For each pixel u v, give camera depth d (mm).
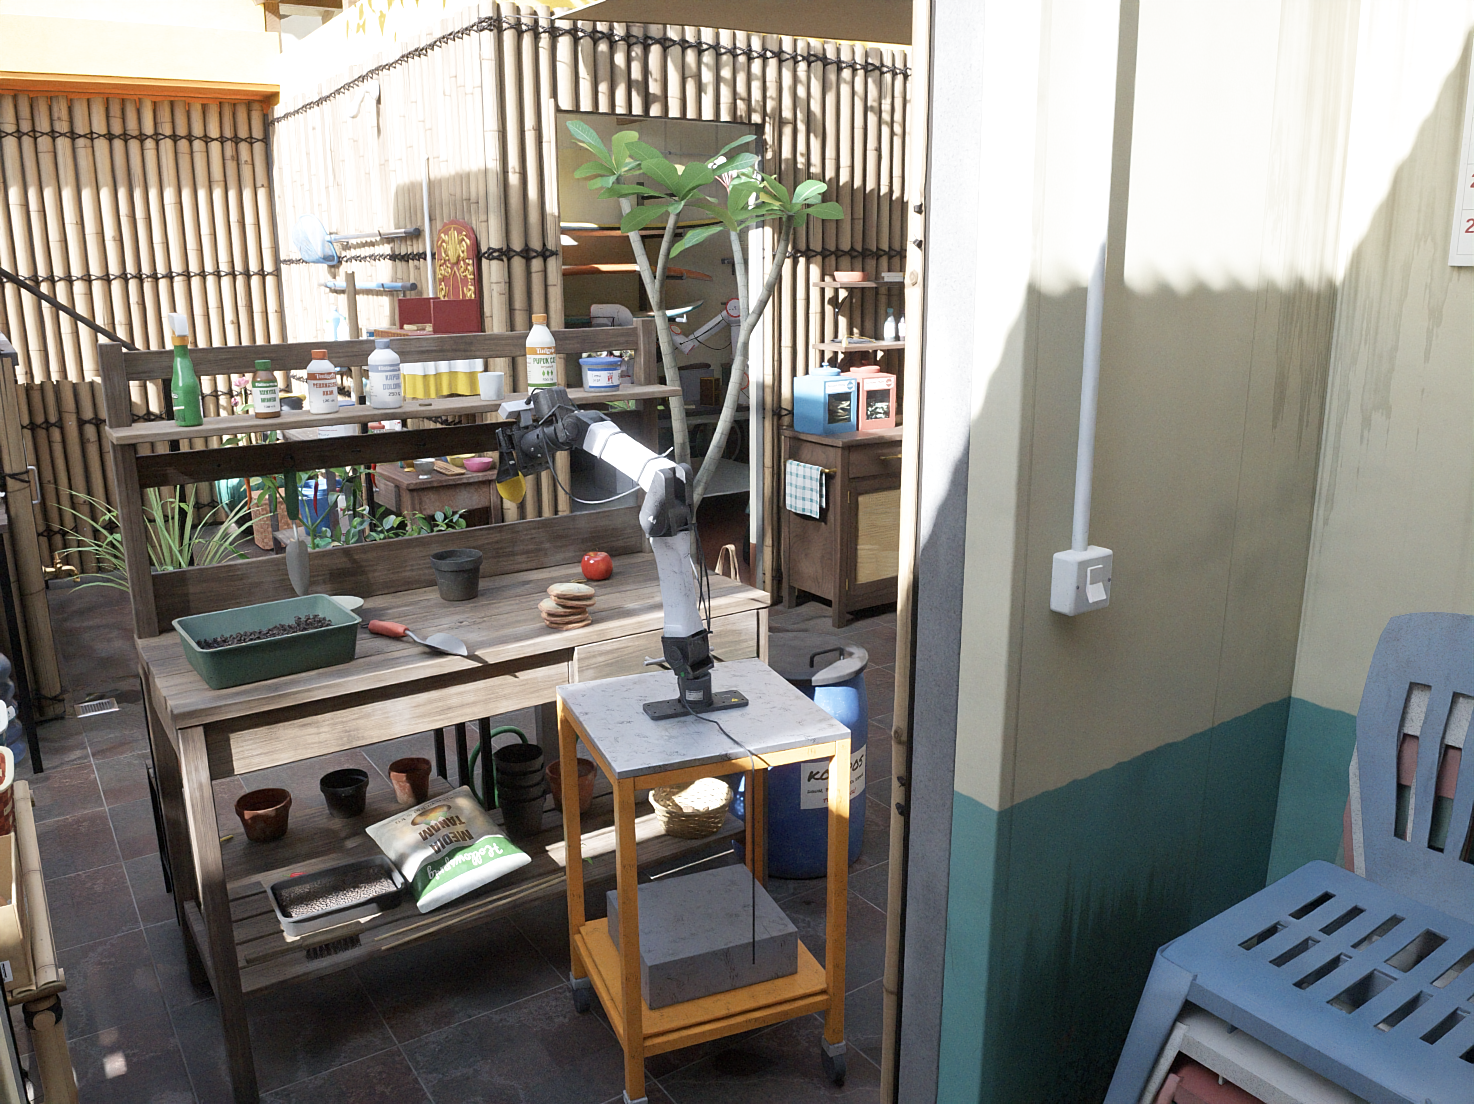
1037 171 1168
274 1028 2451
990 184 1212
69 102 6368
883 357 5572
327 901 2446
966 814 1386
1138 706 1462
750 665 2454
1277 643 1631
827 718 2166
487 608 2592
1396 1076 1141
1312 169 1450
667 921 2297
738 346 3336
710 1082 2292
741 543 6735
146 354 2305
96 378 5784
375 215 5495
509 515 4627
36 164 6327
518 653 2348
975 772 1363
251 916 2459
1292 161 1421
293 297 7043
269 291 7178
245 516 6919
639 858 2702
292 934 2371
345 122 5691
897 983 1557
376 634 2413
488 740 3021
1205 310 1376
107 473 5908
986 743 1341
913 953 1510
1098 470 1319
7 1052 831
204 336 7010
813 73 5025
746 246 9107
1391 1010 1244
